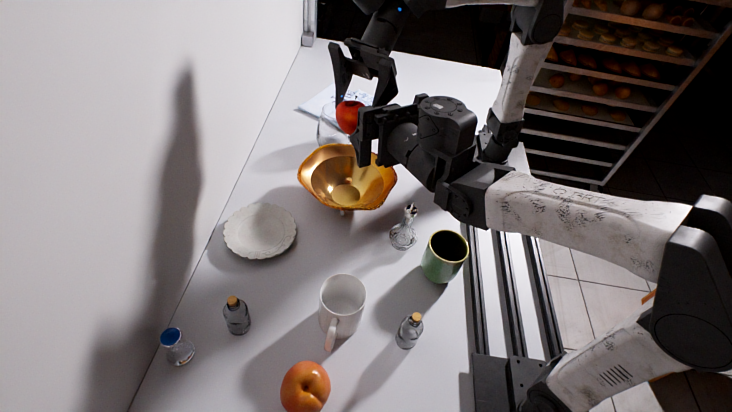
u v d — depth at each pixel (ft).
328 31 9.915
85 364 1.553
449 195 1.585
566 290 5.691
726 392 4.995
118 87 1.479
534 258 2.832
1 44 1.008
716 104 9.124
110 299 1.645
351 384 2.156
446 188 1.579
